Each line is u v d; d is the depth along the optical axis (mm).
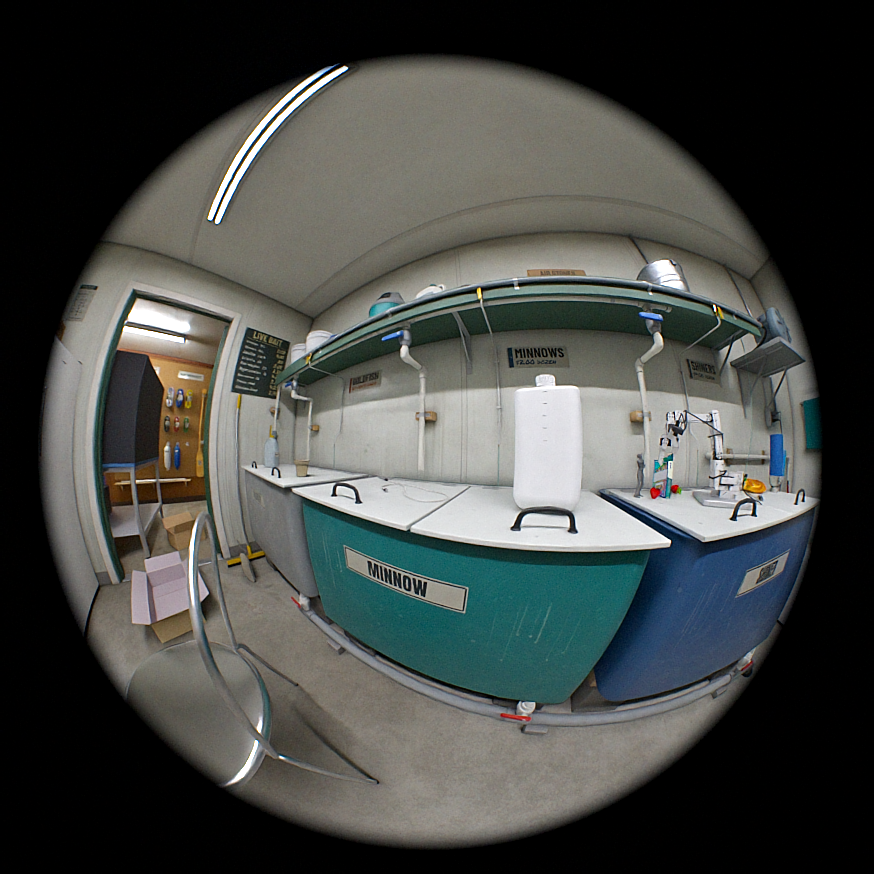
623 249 414
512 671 247
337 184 353
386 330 819
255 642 406
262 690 110
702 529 113
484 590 294
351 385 1262
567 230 554
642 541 169
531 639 243
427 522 364
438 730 228
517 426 410
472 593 304
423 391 923
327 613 540
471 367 899
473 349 896
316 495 504
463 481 923
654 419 502
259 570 948
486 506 473
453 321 784
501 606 278
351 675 429
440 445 975
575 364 680
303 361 1067
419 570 353
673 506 245
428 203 564
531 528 309
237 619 472
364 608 434
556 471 349
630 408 565
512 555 277
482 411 884
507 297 526
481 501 524
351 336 842
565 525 299
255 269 739
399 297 875
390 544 383
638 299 299
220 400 935
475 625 297
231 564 847
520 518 306
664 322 341
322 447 1411
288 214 434
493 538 284
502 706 297
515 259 753
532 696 210
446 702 317
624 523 246
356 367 1254
